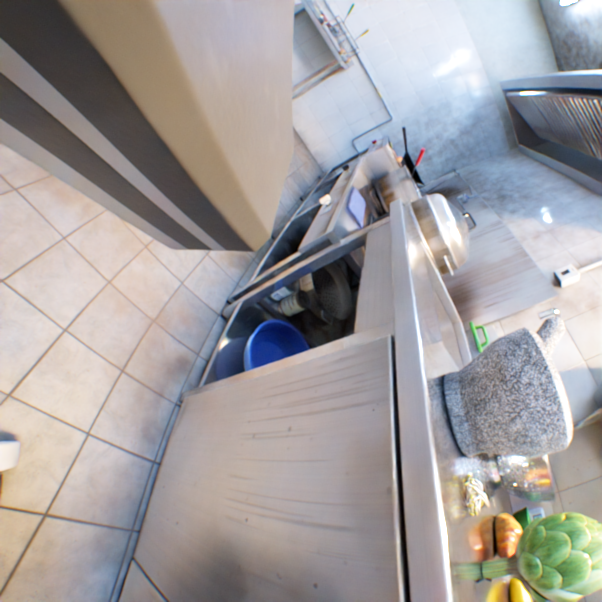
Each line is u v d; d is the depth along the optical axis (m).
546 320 0.330
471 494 0.208
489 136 2.259
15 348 0.181
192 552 0.179
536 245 1.254
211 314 0.809
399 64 1.740
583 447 0.576
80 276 0.358
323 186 1.735
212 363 0.595
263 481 0.240
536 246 1.249
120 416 0.370
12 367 0.168
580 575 0.108
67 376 0.274
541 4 1.206
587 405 0.655
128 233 0.529
